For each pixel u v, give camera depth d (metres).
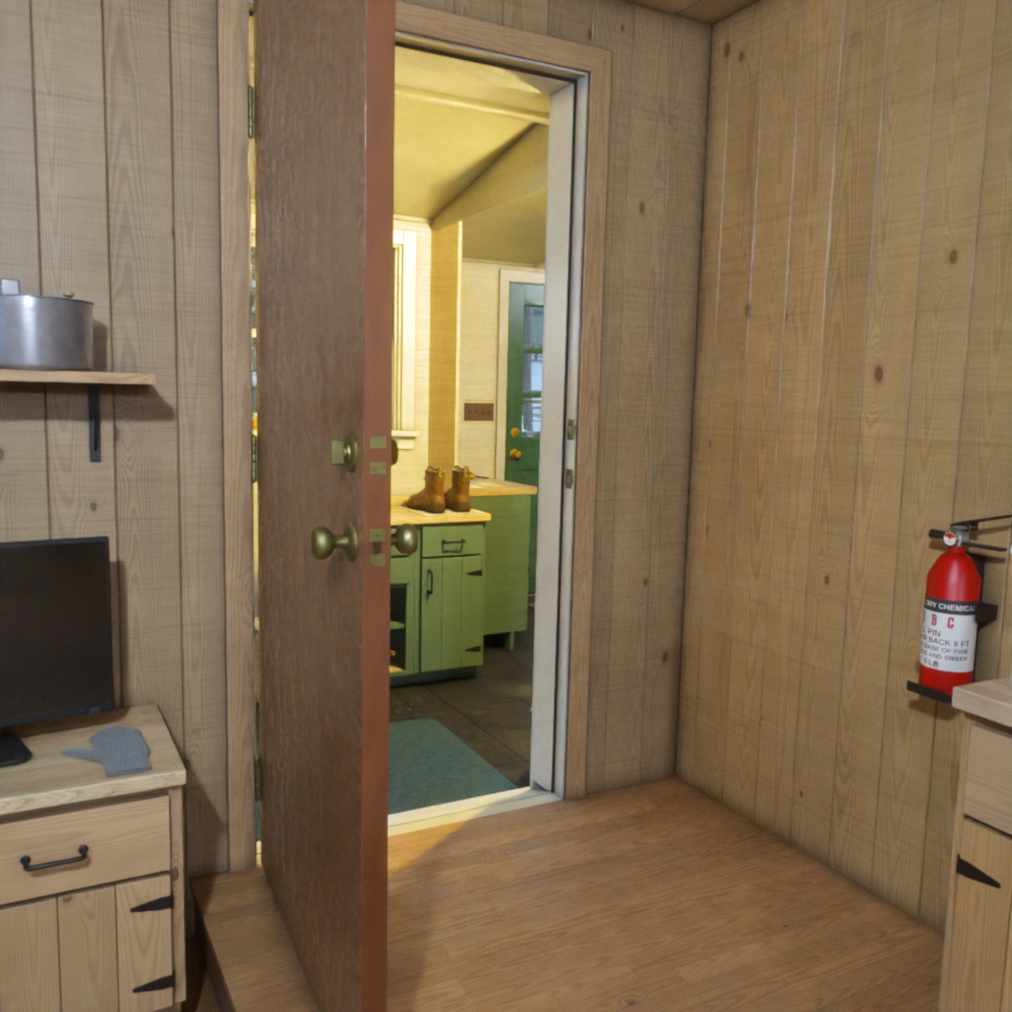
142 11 1.966
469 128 3.459
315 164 1.583
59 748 1.871
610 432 2.652
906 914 2.155
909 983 1.899
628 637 2.772
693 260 2.715
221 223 2.076
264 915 2.089
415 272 4.321
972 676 1.941
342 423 1.474
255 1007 1.778
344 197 1.423
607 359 2.617
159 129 2.009
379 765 1.443
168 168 2.026
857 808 2.283
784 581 2.473
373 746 1.435
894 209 2.124
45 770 1.763
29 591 1.822
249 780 2.264
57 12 1.893
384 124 1.324
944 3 1.992
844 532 2.287
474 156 3.698
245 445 2.162
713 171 2.662
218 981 1.997
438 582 4.146
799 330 2.393
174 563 2.134
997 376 1.916
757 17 2.485
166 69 2.001
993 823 1.472
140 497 2.082
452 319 4.454
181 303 2.072
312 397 1.655
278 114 1.845
